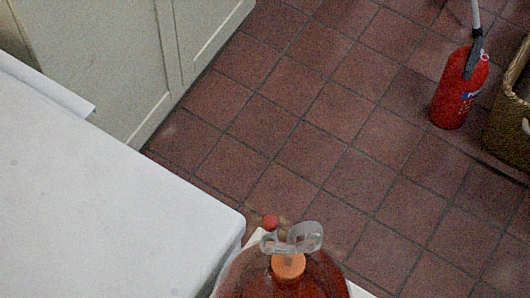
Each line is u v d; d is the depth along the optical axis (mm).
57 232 1261
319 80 2393
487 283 2126
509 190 2247
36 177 1302
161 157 2272
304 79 2393
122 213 1277
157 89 2138
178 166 2260
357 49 2444
